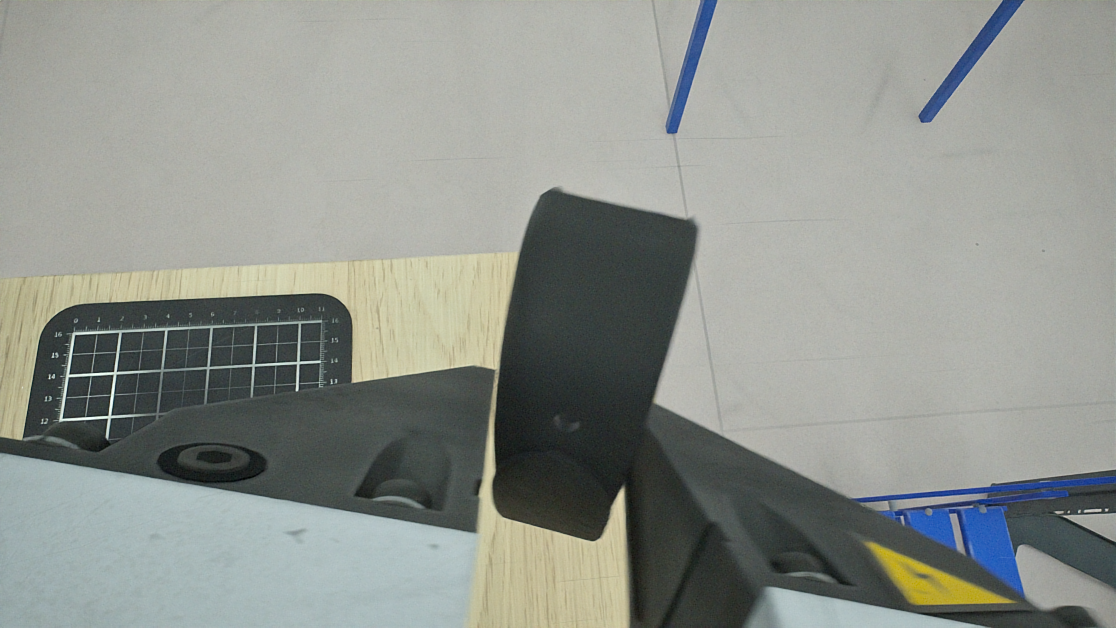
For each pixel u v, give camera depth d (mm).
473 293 435
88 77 1298
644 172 1320
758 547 74
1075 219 1354
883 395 1213
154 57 1322
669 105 1372
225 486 55
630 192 1304
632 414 85
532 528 393
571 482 90
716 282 1258
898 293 1277
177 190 1240
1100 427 1223
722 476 86
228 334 414
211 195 1241
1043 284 1304
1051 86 1452
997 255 1317
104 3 1351
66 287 418
